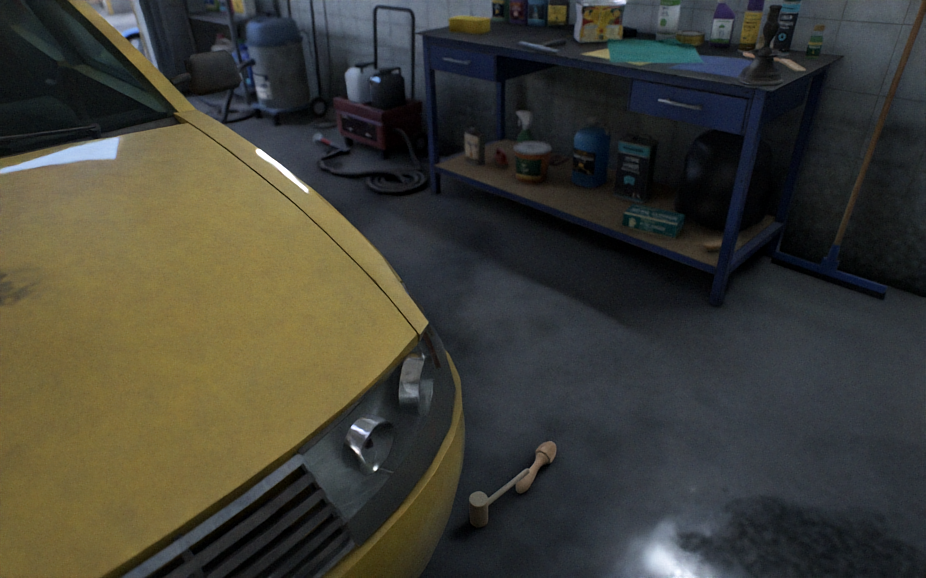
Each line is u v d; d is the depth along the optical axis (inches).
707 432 74.08
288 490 34.16
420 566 43.90
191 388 36.92
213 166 56.12
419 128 160.70
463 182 143.93
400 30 163.25
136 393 35.95
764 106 79.91
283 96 185.30
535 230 121.59
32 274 40.72
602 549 61.20
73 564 29.00
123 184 50.77
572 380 83.16
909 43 84.31
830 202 101.46
